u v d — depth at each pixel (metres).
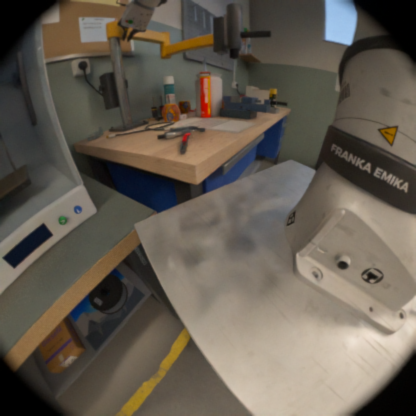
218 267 0.163
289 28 1.141
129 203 0.307
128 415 0.328
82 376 0.434
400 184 0.066
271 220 0.216
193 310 0.128
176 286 0.147
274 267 0.159
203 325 0.117
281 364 0.085
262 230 0.202
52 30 0.212
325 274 0.135
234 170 0.537
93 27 0.334
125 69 0.586
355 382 0.052
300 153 2.113
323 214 0.125
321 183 0.136
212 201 0.255
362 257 0.102
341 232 0.113
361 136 0.083
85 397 0.343
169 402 0.418
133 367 0.540
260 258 0.169
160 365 0.565
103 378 0.459
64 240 0.225
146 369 0.541
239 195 0.266
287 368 0.082
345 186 0.106
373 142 0.075
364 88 0.065
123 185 0.640
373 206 0.088
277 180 0.306
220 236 0.197
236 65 1.469
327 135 0.122
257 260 0.168
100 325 0.550
